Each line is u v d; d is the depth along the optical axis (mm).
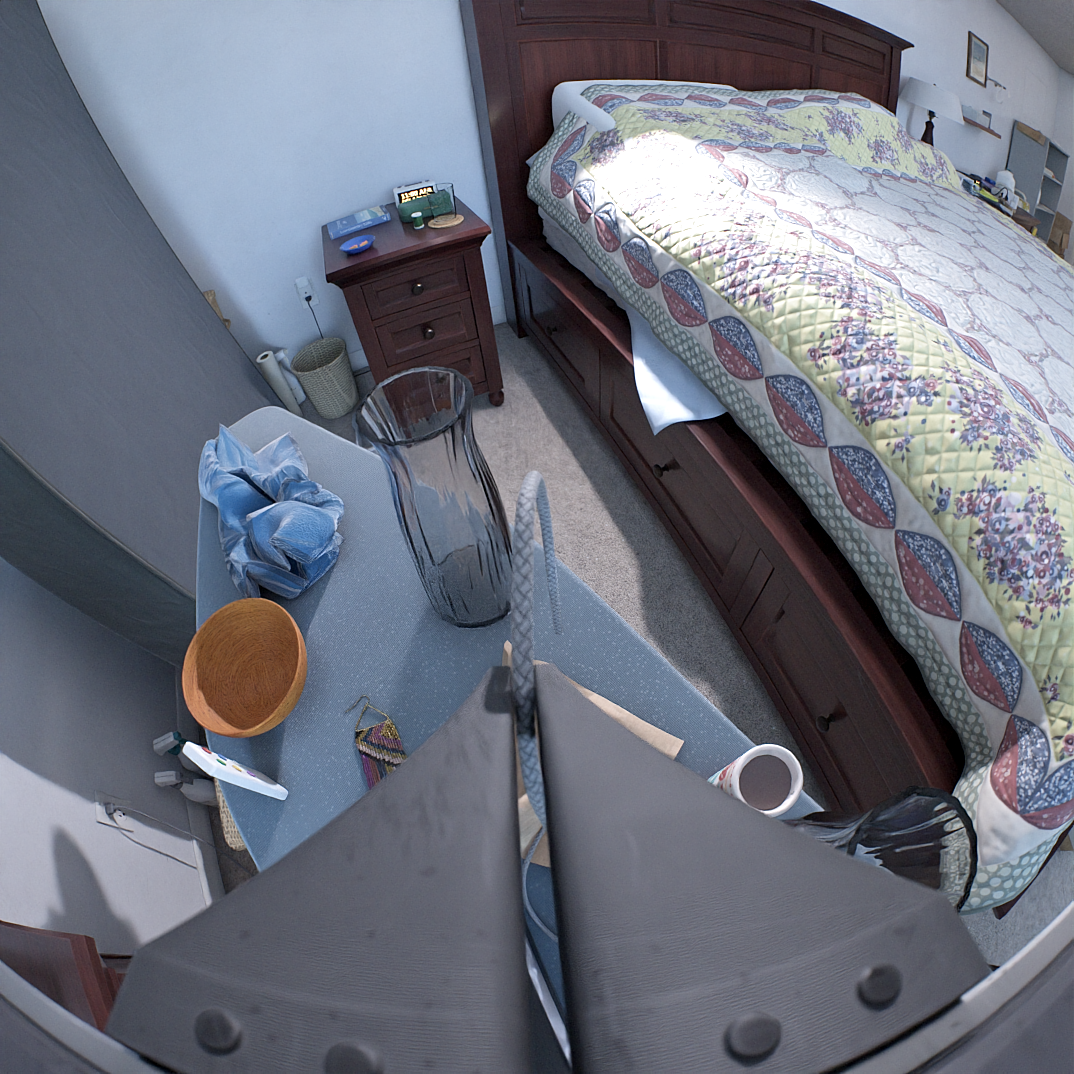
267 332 1696
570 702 78
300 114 1132
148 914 600
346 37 971
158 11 578
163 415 814
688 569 1304
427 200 1258
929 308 609
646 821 50
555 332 1592
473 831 50
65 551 528
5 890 298
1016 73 1141
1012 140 1670
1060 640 354
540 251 1533
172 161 1045
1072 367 534
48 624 705
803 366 688
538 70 1166
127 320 747
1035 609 389
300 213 1408
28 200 419
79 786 617
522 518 95
